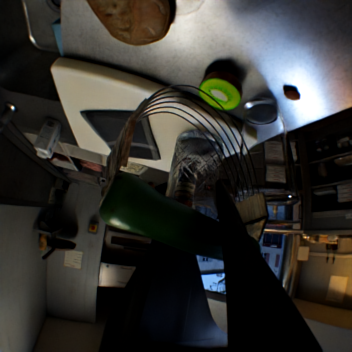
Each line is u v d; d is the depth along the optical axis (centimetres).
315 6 5.5
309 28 7.9
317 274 119.9
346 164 97.5
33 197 75.9
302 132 136.4
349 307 69.6
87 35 12.6
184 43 14.1
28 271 76.0
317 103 16.9
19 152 51.2
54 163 79.1
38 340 61.9
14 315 43.3
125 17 8.2
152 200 5.1
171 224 5.4
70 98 20.9
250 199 11.4
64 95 20.1
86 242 145.3
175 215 5.5
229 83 15.2
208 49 14.5
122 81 18.2
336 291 91.2
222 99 18.2
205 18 10.7
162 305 5.2
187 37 13.3
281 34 10.0
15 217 61.0
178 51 15.3
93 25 11.4
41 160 65.1
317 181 134.3
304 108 18.9
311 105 17.7
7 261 49.7
